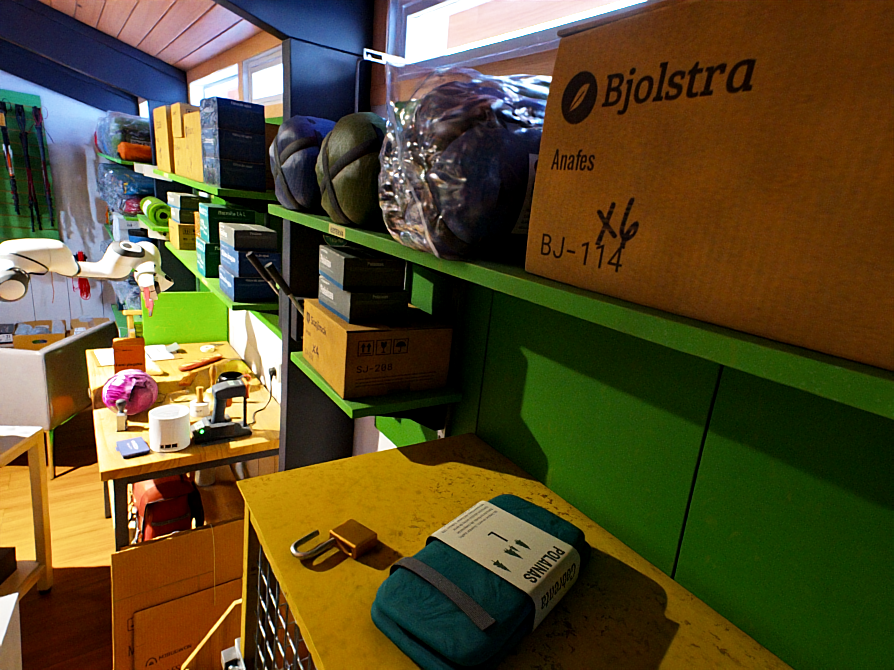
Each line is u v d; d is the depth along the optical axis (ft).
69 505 9.427
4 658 3.626
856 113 0.956
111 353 8.352
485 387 3.393
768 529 2.034
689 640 2.051
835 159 0.981
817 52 1.000
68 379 10.113
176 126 6.582
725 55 1.129
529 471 3.100
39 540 7.390
